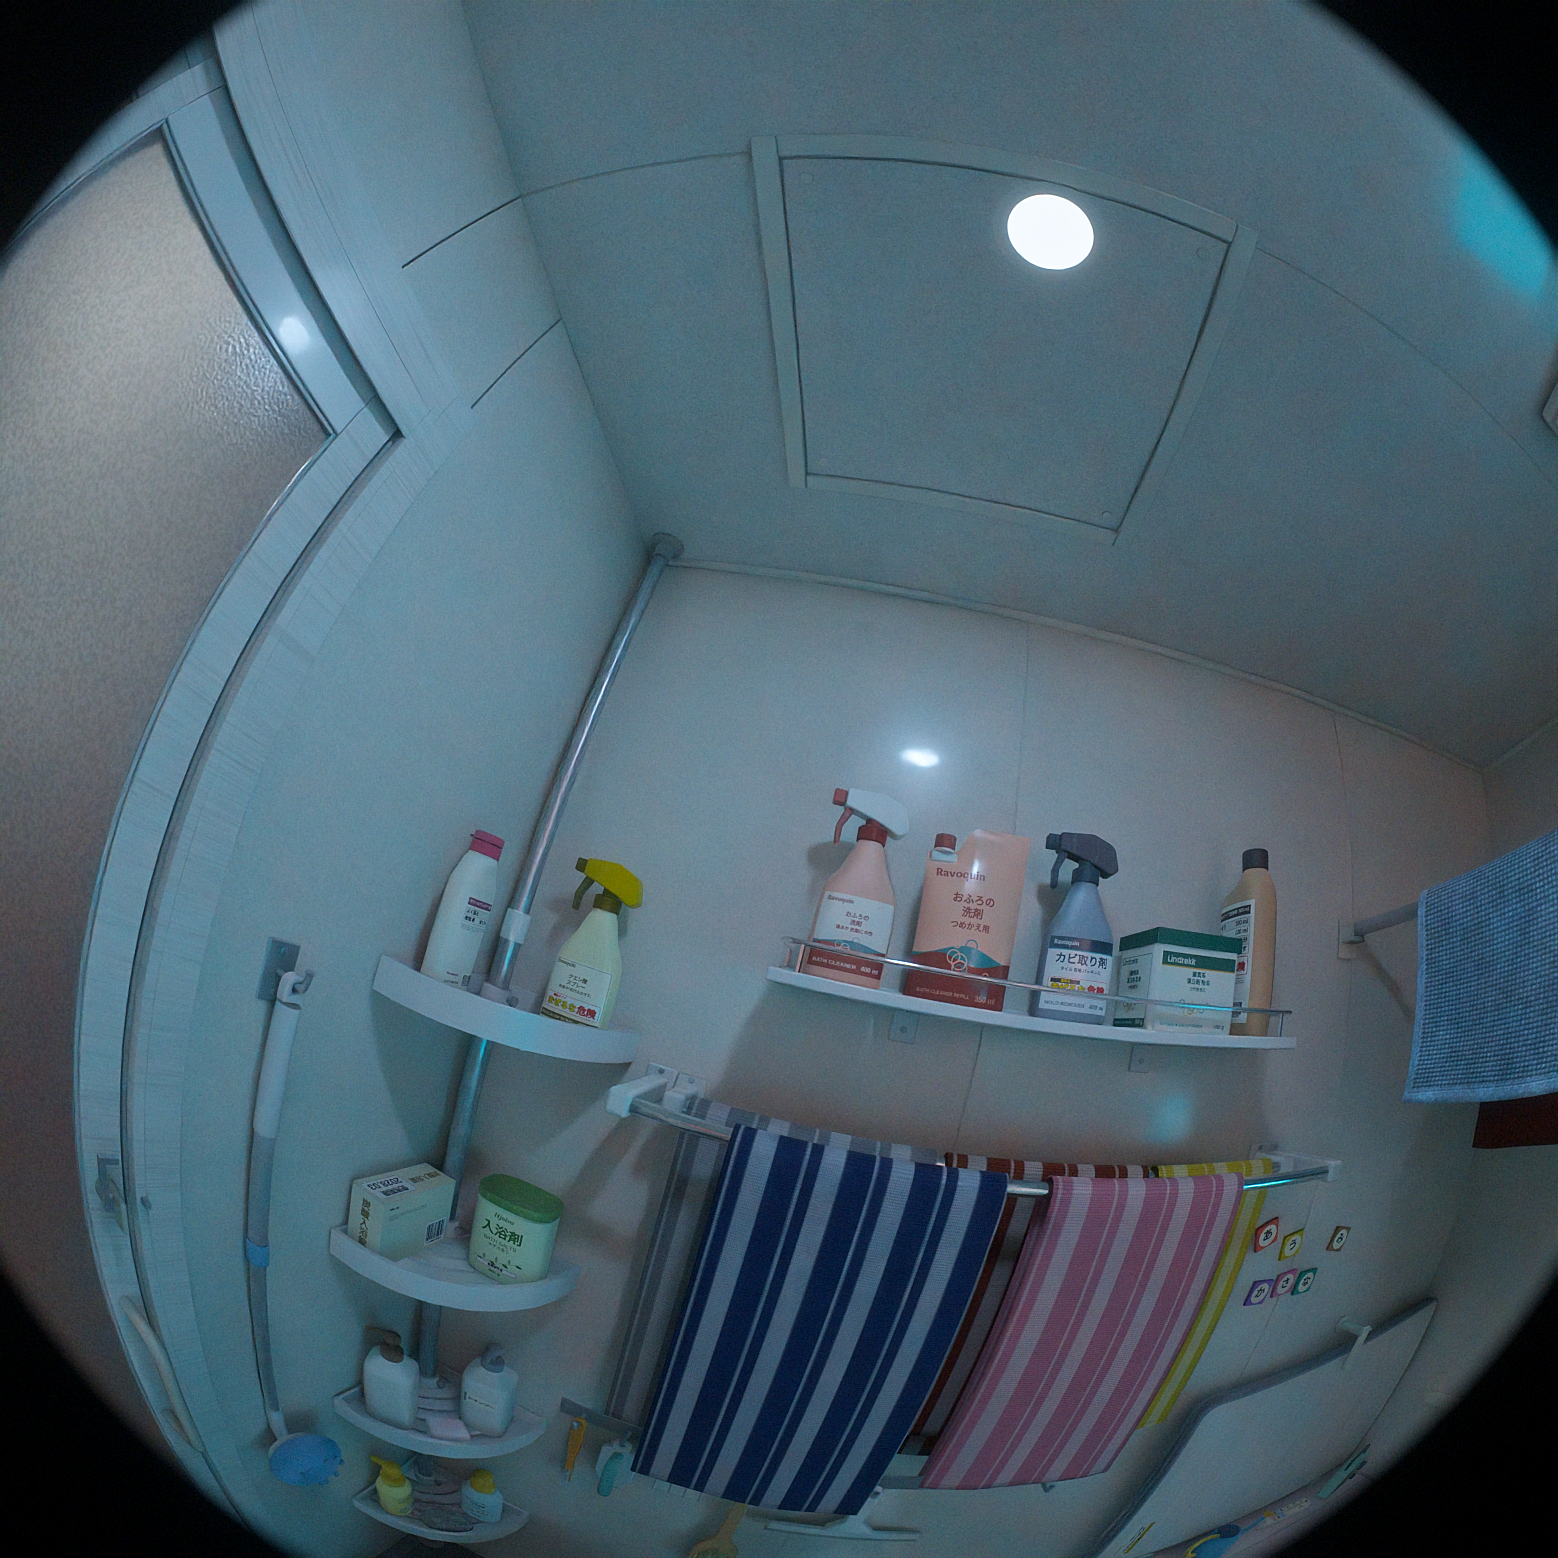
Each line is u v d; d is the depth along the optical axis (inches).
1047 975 22.95
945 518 29.14
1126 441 20.75
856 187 13.91
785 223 16.03
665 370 24.08
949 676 33.04
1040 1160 22.27
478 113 10.00
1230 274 11.38
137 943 8.29
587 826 31.27
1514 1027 7.48
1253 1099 21.30
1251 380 15.09
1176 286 13.16
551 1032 21.41
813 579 36.22
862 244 16.23
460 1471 12.63
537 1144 24.43
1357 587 20.80
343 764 17.07
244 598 11.12
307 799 15.55
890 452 25.94
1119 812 28.87
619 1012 27.14
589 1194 23.27
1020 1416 11.93
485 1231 19.31
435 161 10.16
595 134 12.36
